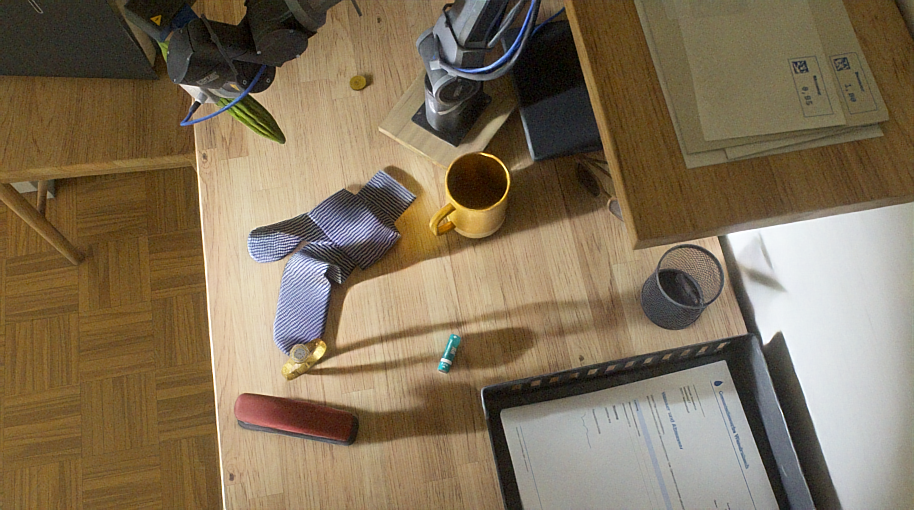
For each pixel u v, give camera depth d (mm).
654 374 1051
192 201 1944
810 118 637
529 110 1178
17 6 1315
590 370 1056
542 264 1107
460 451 1016
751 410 1037
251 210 1127
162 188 1954
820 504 991
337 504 991
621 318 1082
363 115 1184
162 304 1851
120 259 1888
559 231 1124
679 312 1014
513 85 1197
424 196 1139
